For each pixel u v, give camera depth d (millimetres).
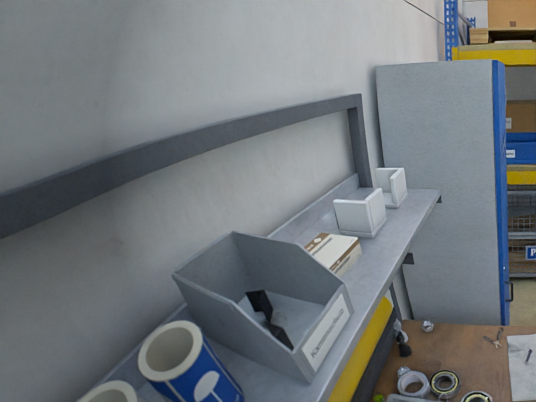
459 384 800
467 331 1072
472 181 1134
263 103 530
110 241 157
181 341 172
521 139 2624
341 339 339
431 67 1038
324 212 714
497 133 1090
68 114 102
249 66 480
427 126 1089
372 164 1086
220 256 337
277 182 573
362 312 399
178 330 172
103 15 136
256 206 500
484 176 1128
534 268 2540
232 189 436
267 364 254
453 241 1201
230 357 247
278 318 347
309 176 699
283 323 339
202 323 252
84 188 112
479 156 1110
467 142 1099
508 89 3250
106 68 160
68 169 97
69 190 90
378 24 1108
